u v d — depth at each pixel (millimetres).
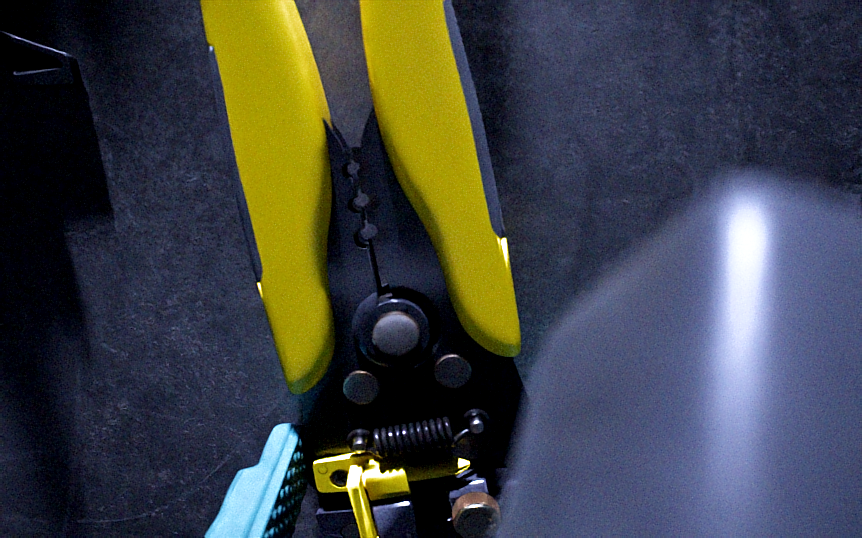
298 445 165
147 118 160
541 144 164
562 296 176
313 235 146
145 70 156
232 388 183
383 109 137
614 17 155
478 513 155
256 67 134
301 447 167
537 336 179
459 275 150
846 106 162
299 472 164
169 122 160
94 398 183
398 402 178
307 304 151
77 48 155
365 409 165
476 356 161
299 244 146
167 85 158
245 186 142
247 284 173
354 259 152
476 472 170
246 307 175
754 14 155
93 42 154
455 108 137
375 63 134
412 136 139
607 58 158
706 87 160
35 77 152
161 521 196
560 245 172
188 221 168
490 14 154
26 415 184
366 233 170
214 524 128
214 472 191
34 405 183
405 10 131
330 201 146
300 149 139
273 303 151
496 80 159
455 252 148
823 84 160
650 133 163
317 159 141
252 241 146
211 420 186
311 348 155
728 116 162
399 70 134
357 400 162
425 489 180
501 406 166
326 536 174
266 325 177
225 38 132
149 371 181
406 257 152
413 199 144
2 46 150
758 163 166
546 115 161
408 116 137
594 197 168
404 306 153
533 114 161
